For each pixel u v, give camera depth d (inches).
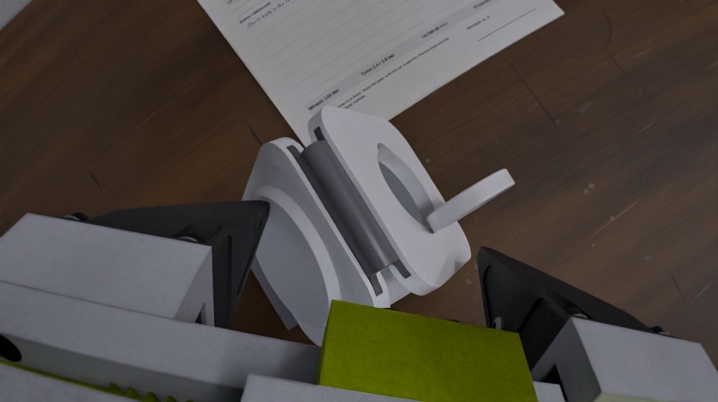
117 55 10.91
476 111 10.10
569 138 9.91
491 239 9.97
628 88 9.83
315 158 4.64
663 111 9.74
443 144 10.13
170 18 10.82
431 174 10.12
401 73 10.20
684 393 2.96
